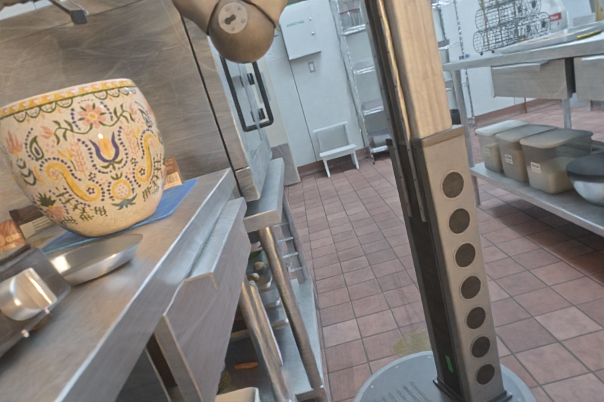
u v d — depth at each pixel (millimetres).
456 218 812
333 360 1623
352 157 4806
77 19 773
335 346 1704
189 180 938
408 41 717
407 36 714
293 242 1912
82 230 590
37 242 735
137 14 923
